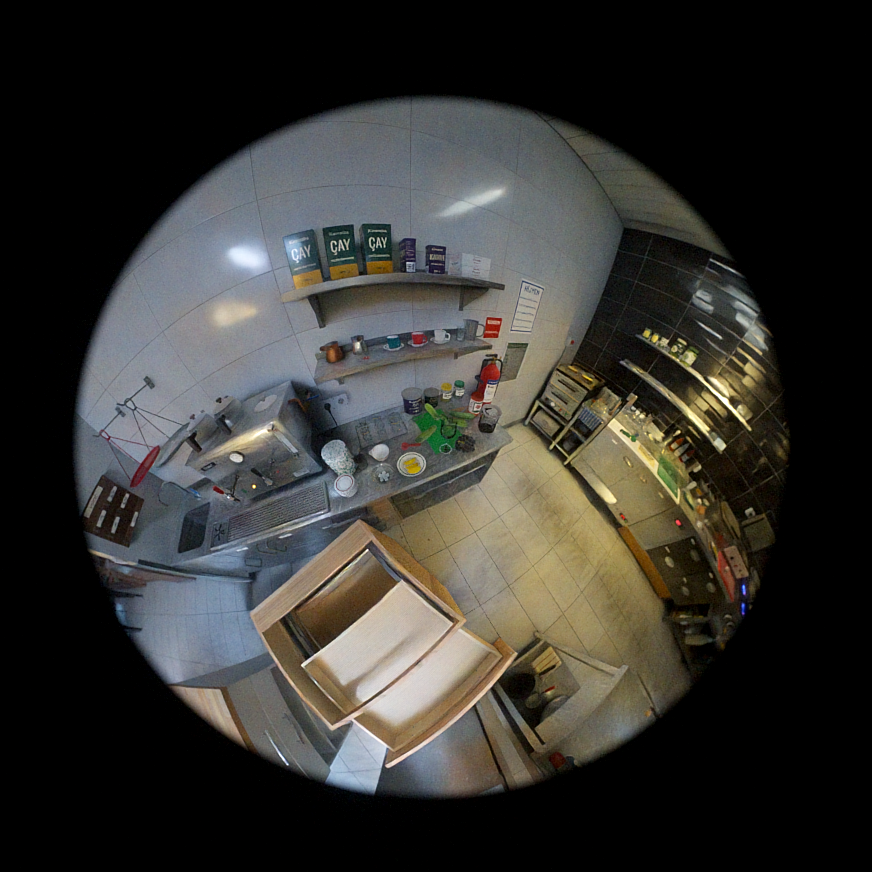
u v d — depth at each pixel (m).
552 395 1.719
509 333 1.058
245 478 0.532
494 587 1.089
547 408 1.831
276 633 0.324
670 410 0.809
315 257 0.282
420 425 1.018
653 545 0.788
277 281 0.335
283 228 0.194
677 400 0.706
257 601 0.777
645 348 0.853
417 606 0.540
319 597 0.618
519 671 0.516
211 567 0.502
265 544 0.619
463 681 0.311
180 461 0.452
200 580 0.642
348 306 0.564
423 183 0.216
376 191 0.210
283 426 0.500
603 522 1.347
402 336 0.782
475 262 0.472
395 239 0.404
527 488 1.685
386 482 0.761
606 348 1.264
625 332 0.976
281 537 0.641
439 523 1.464
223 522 0.522
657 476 0.784
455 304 0.758
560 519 1.435
